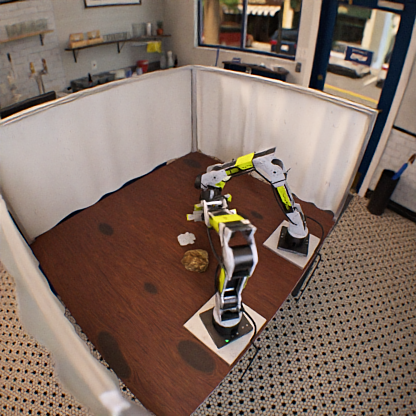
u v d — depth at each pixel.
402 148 2.128
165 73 1.304
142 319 0.859
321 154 1.203
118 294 0.935
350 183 1.122
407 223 2.325
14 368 1.241
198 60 3.459
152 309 0.893
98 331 0.811
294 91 1.141
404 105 1.935
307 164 1.280
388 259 1.967
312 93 1.052
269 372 1.335
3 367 1.230
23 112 0.858
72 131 1.087
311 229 1.217
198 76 1.499
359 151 1.051
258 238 1.174
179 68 1.358
